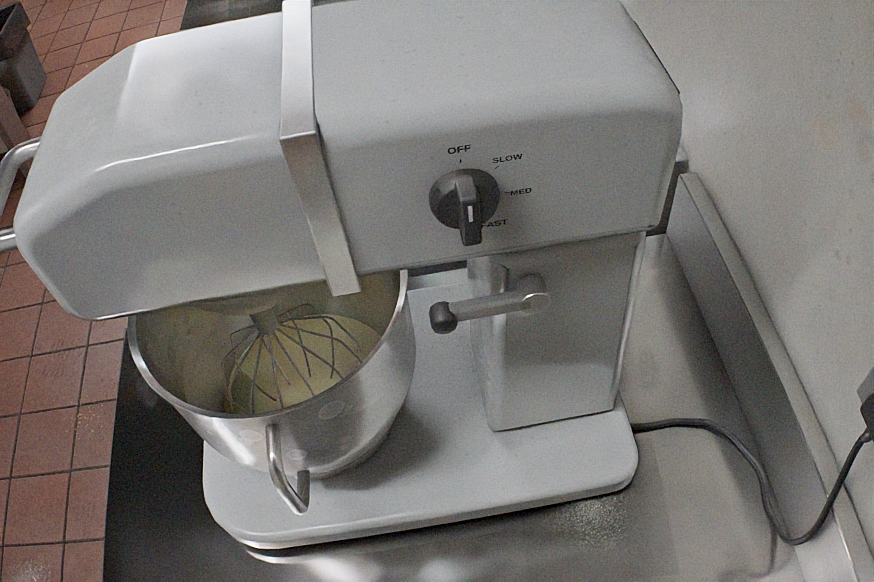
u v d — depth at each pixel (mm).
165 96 382
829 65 476
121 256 399
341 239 415
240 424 497
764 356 633
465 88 365
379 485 652
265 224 398
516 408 634
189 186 367
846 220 499
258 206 386
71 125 399
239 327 700
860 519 527
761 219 644
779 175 592
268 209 389
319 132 359
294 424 505
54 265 395
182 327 633
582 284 501
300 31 410
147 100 382
